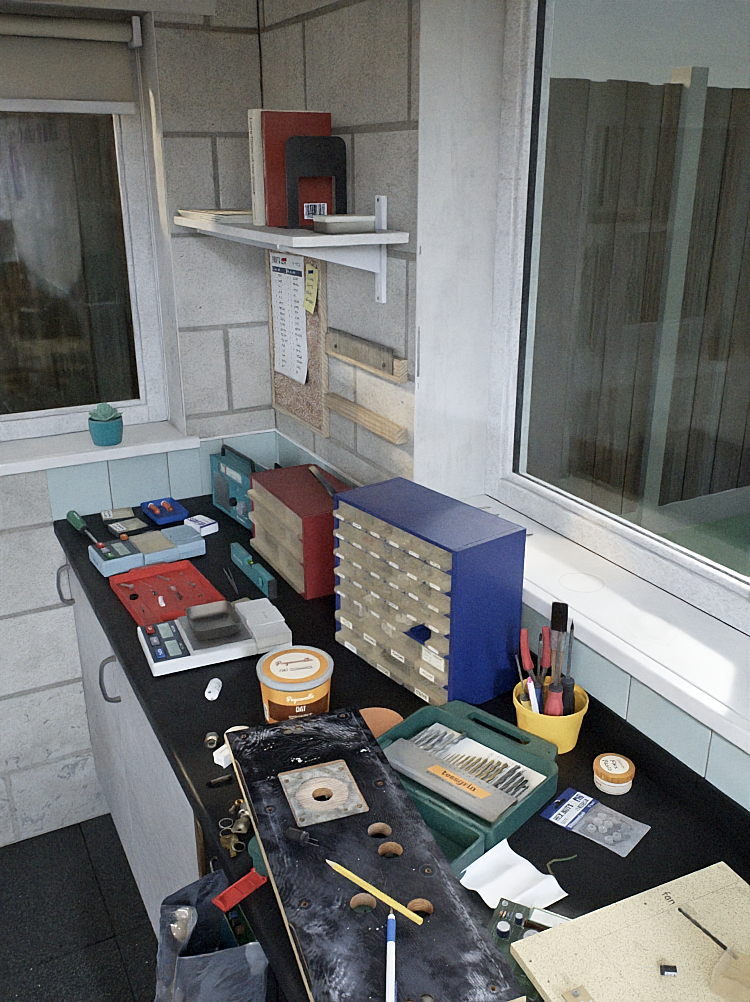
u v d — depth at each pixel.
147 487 2.292
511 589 1.424
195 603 1.786
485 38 1.558
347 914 0.981
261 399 2.373
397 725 1.340
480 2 1.533
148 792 1.719
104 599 1.809
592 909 1.058
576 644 1.389
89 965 2.066
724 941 0.972
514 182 1.618
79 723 2.418
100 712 2.164
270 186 1.735
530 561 1.556
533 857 1.137
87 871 2.340
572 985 0.920
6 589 2.210
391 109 1.626
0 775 2.358
